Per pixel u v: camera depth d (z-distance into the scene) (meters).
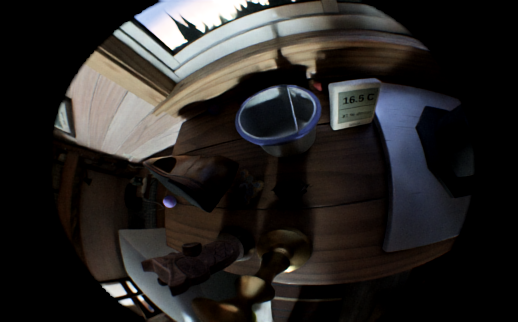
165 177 0.188
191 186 0.146
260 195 0.211
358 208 0.148
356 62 0.175
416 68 0.110
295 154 0.196
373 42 0.096
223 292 0.323
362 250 0.123
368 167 0.159
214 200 0.165
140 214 0.990
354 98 0.129
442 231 0.055
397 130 0.137
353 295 0.473
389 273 0.084
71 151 0.302
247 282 0.068
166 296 0.183
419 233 0.079
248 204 0.213
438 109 0.090
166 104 0.272
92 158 0.488
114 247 0.820
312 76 0.254
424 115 0.107
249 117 0.196
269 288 0.063
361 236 0.132
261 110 0.208
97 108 0.207
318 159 0.194
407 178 0.115
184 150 0.334
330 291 0.575
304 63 0.208
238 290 0.062
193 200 0.159
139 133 0.447
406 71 0.144
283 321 0.519
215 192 0.169
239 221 0.209
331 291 0.572
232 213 0.219
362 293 0.449
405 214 0.102
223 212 0.226
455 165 0.059
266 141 0.142
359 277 0.104
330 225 0.156
